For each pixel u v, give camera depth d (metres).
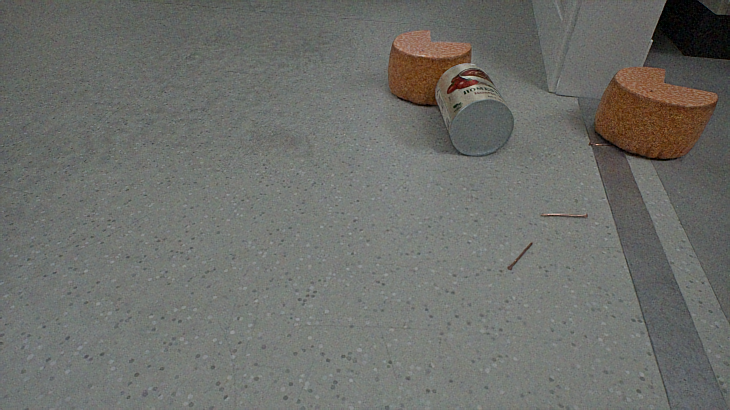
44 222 0.481
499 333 0.378
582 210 0.508
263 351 0.362
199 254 0.447
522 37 0.969
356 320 0.387
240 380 0.342
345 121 0.665
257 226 0.480
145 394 0.333
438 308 0.398
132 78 0.777
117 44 0.906
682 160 0.593
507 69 0.828
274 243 0.460
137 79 0.774
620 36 0.671
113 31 0.967
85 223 0.481
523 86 0.770
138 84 0.758
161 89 0.743
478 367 0.353
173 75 0.789
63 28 0.979
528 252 0.455
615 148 0.611
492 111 0.556
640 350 0.368
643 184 0.550
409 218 0.494
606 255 0.453
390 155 0.594
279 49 0.895
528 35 0.980
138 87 0.748
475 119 0.563
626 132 0.587
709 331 0.383
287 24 1.019
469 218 0.495
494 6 1.155
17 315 0.387
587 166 0.580
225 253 0.448
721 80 0.801
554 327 0.384
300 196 0.522
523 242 0.466
